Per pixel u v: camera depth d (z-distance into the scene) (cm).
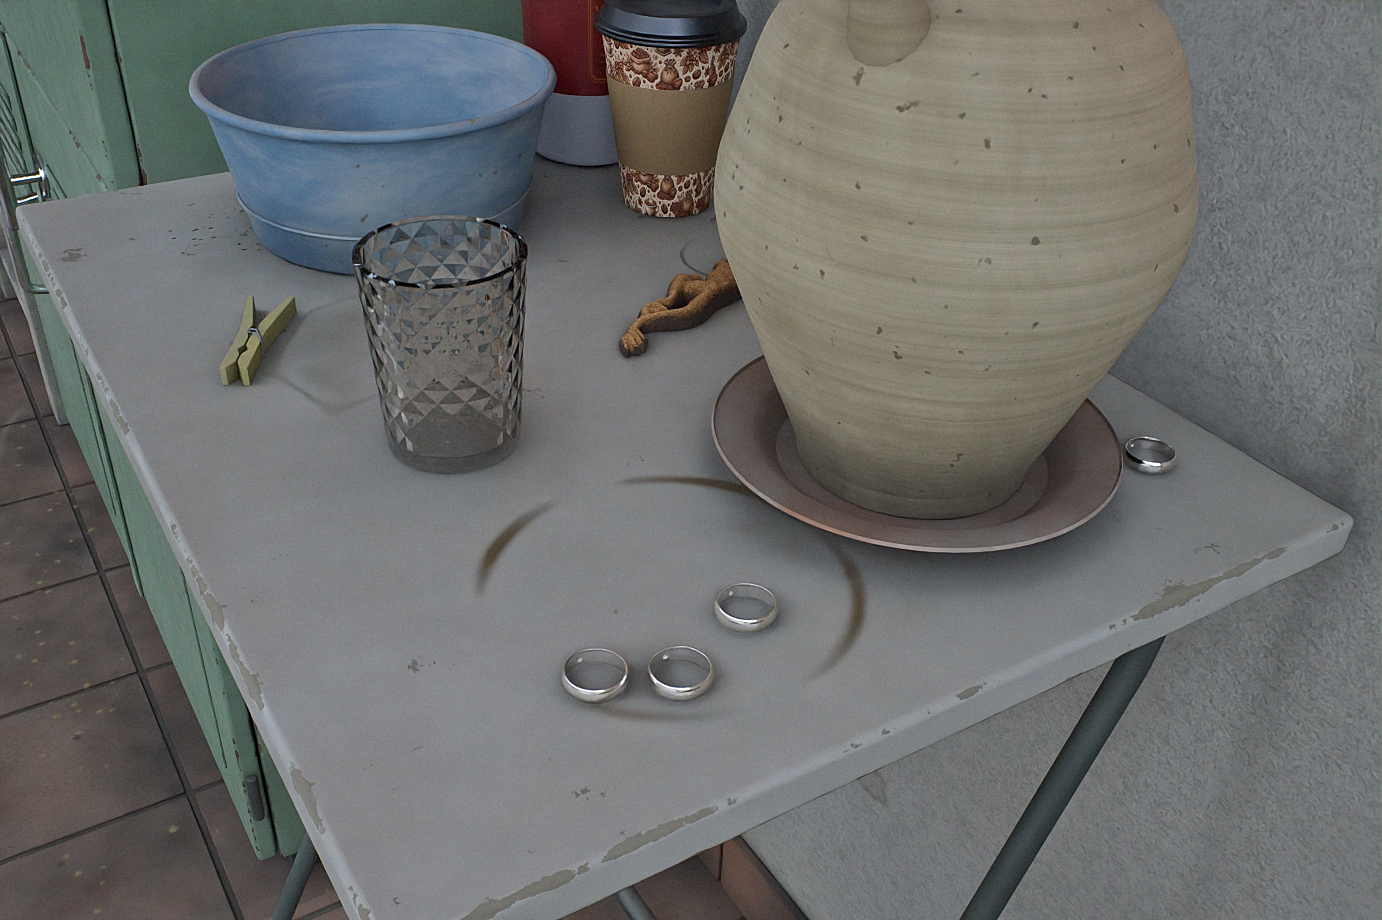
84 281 68.4
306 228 68.2
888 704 44.6
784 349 48.9
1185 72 44.7
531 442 57.3
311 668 45.1
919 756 92.9
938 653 46.9
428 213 67.9
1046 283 42.7
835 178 43.0
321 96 78.7
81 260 70.5
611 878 39.5
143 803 132.7
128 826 130.2
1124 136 42.1
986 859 89.3
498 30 95.2
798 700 44.6
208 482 54.0
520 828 39.7
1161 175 43.6
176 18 83.5
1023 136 41.1
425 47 79.2
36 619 155.0
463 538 51.4
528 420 58.8
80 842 128.4
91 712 142.8
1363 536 57.9
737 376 59.1
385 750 42.1
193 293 67.8
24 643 151.5
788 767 42.1
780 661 46.2
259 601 47.9
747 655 46.4
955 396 46.3
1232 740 67.6
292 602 47.9
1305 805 64.7
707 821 40.7
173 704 144.3
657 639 47.0
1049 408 48.2
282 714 43.2
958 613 48.7
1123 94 41.8
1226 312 60.9
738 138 46.9
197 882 125.0
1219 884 71.1
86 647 151.3
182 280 68.9
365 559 50.1
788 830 113.5
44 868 125.7
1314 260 56.4
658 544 51.6
